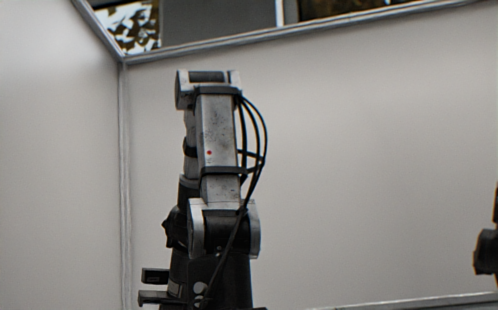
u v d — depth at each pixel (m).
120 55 2.767
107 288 2.544
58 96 2.373
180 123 2.720
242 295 1.493
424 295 2.403
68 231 2.343
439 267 2.407
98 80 2.644
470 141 2.454
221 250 1.514
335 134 2.570
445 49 2.529
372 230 2.481
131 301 2.637
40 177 2.225
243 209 1.529
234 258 1.505
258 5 3.863
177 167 2.692
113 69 2.767
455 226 2.418
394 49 2.573
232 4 3.902
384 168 2.508
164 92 2.758
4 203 2.042
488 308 1.344
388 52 2.576
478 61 2.494
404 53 2.561
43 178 2.240
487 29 2.506
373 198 2.499
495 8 2.512
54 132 2.327
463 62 2.506
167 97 2.752
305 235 2.533
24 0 2.245
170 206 2.672
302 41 2.661
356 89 2.580
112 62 2.765
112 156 2.684
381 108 2.547
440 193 2.448
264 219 2.579
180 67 2.760
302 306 2.493
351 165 2.537
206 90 1.625
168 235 1.868
